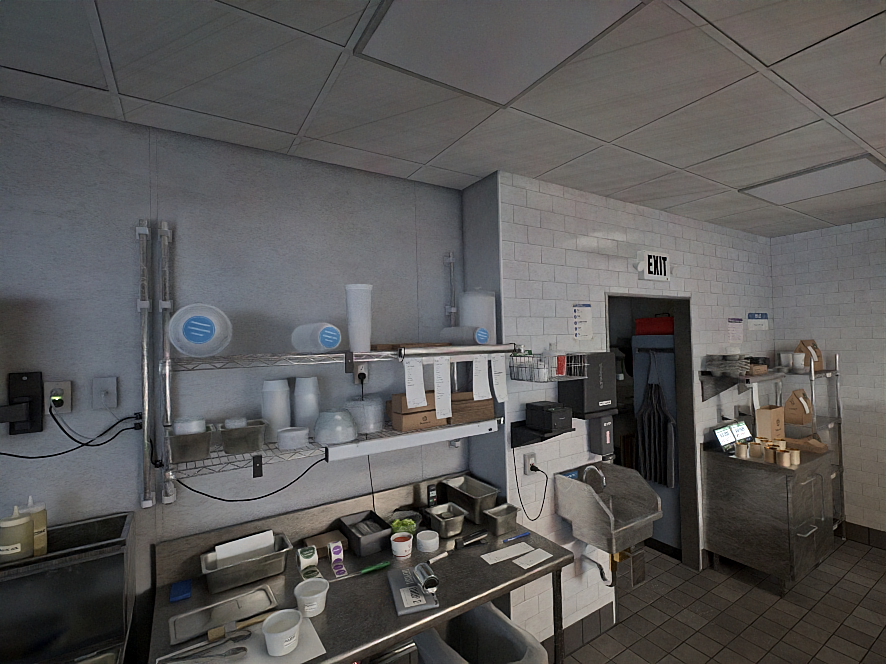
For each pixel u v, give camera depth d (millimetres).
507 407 2235
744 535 3027
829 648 2412
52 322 1530
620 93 1564
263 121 1694
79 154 1584
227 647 1308
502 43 1257
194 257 1777
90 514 1573
